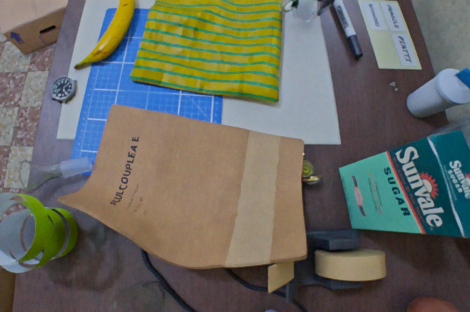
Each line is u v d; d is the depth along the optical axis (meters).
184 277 0.335
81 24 0.448
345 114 0.400
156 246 0.290
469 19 0.391
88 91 0.407
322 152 0.382
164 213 0.339
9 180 1.111
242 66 0.409
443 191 0.199
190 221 0.334
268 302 0.325
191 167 0.370
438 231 0.207
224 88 0.394
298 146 0.376
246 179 0.362
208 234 0.315
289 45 0.434
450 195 0.193
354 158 0.380
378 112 0.401
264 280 0.334
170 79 0.403
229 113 0.399
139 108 0.394
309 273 0.317
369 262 0.245
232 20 0.444
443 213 0.201
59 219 0.325
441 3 0.442
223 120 0.396
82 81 0.415
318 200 0.363
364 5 0.462
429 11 0.469
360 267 0.245
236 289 0.331
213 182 0.363
